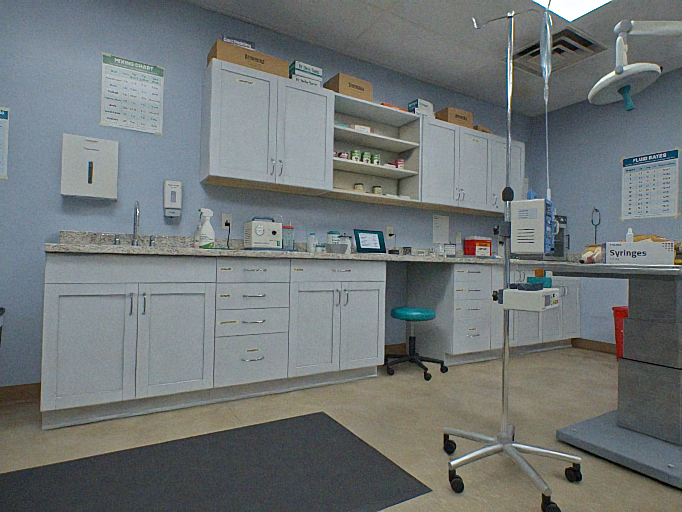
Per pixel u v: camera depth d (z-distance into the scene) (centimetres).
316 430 197.1
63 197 240.9
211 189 285.4
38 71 235.0
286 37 315.6
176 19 274.0
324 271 263.9
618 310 361.0
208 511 131.8
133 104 260.1
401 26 300.4
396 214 371.1
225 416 215.1
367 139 331.8
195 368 222.8
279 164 277.3
